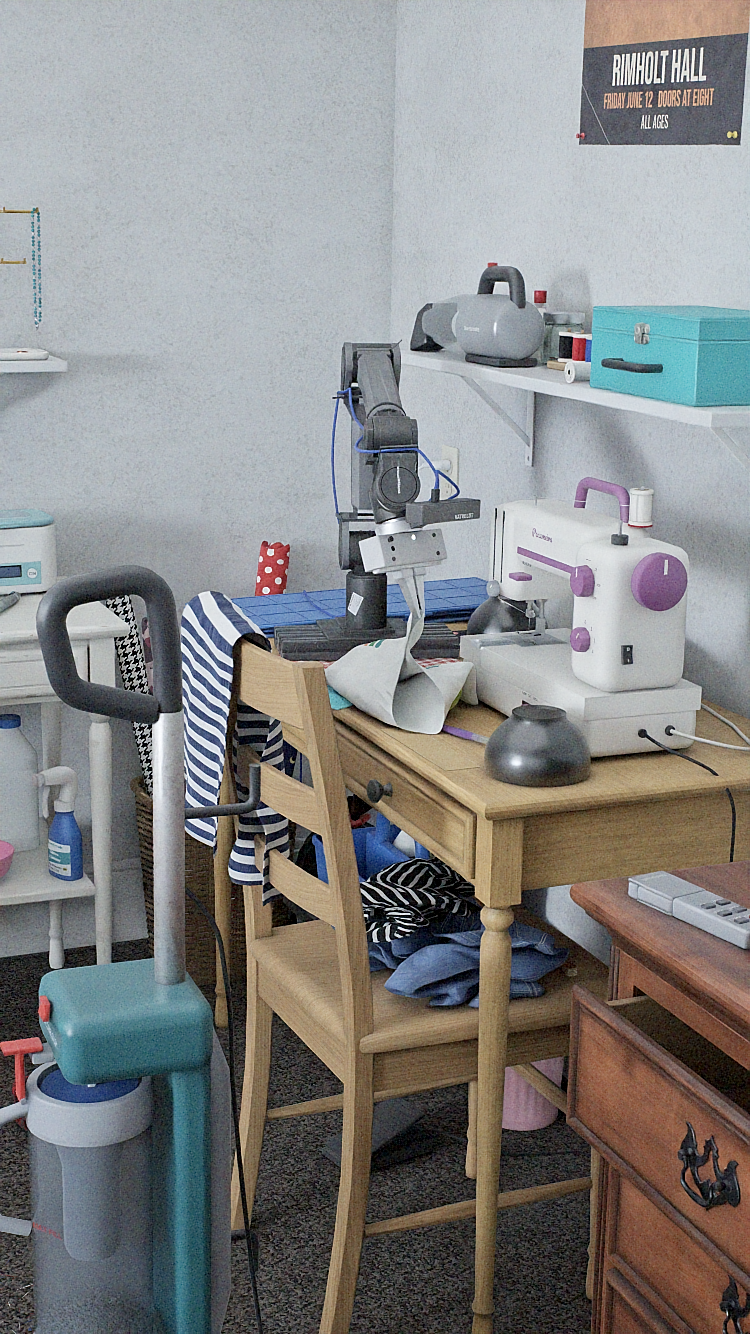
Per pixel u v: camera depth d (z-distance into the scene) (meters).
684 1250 1.963
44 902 3.692
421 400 3.607
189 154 3.488
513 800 2.226
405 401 3.677
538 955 2.445
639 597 2.321
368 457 2.576
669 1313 1.999
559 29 3.004
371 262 3.672
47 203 3.409
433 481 3.583
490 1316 2.422
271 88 3.519
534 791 2.261
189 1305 1.962
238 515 3.685
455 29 3.351
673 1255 1.985
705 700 2.697
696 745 2.469
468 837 2.289
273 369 3.645
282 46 3.509
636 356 2.480
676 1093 1.836
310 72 3.541
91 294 3.477
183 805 1.886
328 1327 2.400
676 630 2.378
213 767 2.430
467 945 2.431
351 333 3.689
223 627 2.356
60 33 3.351
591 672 2.379
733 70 2.566
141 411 3.563
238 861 2.517
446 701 2.484
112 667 3.147
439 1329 2.492
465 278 3.389
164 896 1.897
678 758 2.409
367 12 3.557
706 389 2.362
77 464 3.539
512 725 2.305
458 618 3.166
